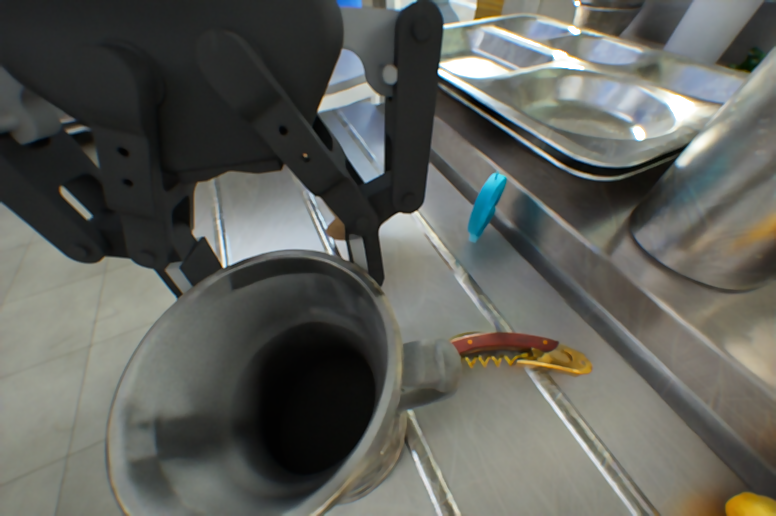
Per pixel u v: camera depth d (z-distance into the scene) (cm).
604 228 23.3
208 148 8.2
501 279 26.7
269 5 6.6
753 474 17.6
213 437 11.4
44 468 87.3
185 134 7.9
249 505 8.9
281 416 19.4
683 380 19.4
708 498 16.8
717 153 16.4
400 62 7.6
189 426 10.5
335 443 18.3
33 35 6.3
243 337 13.5
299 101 7.8
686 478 17.3
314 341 16.5
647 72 35.2
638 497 16.6
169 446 9.2
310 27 6.9
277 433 18.4
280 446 18.2
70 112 7.3
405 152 9.0
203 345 11.7
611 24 47.1
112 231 9.6
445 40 46.4
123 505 7.0
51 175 8.5
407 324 24.1
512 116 26.6
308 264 11.9
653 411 19.6
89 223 9.2
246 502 9.1
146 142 7.4
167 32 6.6
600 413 19.6
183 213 11.1
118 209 8.3
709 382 18.0
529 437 18.8
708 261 18.4
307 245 29.9
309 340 16.2
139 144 7.4
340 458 17.8
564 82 33.8
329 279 12.3
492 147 31.2
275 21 6.8
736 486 17.1
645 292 19.7
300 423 19.1
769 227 15.5
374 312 10.8
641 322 20.7
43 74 6.7
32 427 94.3
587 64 34.6
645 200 21.9
